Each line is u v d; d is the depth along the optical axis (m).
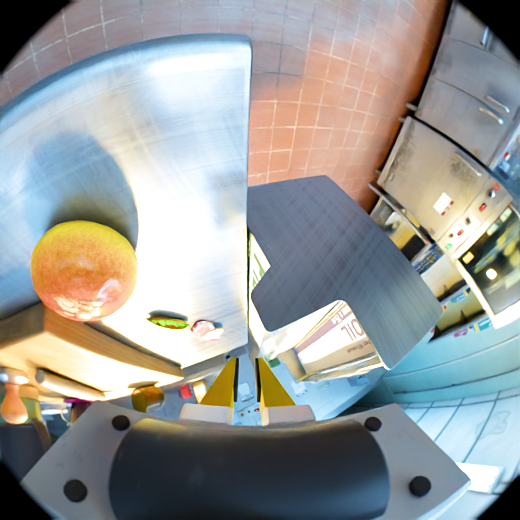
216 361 1.348
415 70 0.778
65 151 0.068
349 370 0.219
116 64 0.051
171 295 0.240
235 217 0.186
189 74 0.074
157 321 0.258
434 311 0.167
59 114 0.051
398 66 0.750
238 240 0.215
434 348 2.010
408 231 2.090
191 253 0.197
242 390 3.021
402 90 0.932
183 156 0.116
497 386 1.036
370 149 1.381
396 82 0.867
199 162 0.125
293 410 0.067
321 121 1.027
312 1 0.384
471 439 0.823
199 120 0.101
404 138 1.148
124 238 0.129
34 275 0.077
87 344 0.179
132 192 0.117
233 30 0.462
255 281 0.276
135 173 0.107
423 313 0.166
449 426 1.264
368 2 0.367
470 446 0.758
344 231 0.221
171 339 0.357
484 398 1.137
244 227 0.203
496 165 0.610
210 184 0.145
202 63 0.072
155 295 0.224
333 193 0.265
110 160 0.091
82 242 0.093
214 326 0.396
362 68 0.753
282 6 0.399
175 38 0.057
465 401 1.405
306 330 0.325
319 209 0.239
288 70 0.699
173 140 0.104
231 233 0.202
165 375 0.425
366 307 0.167
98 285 0.104
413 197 1.298
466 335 1.521
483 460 0.497
